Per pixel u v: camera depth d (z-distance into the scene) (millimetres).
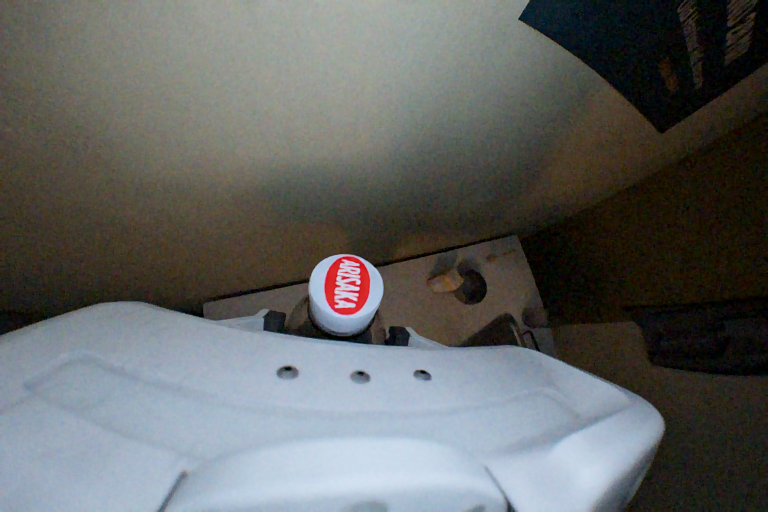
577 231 753
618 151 223
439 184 208
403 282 515
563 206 511
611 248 623
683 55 68
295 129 100
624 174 357
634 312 540
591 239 698
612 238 615
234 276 309
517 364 72
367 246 356
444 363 70
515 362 74
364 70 79
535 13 59
